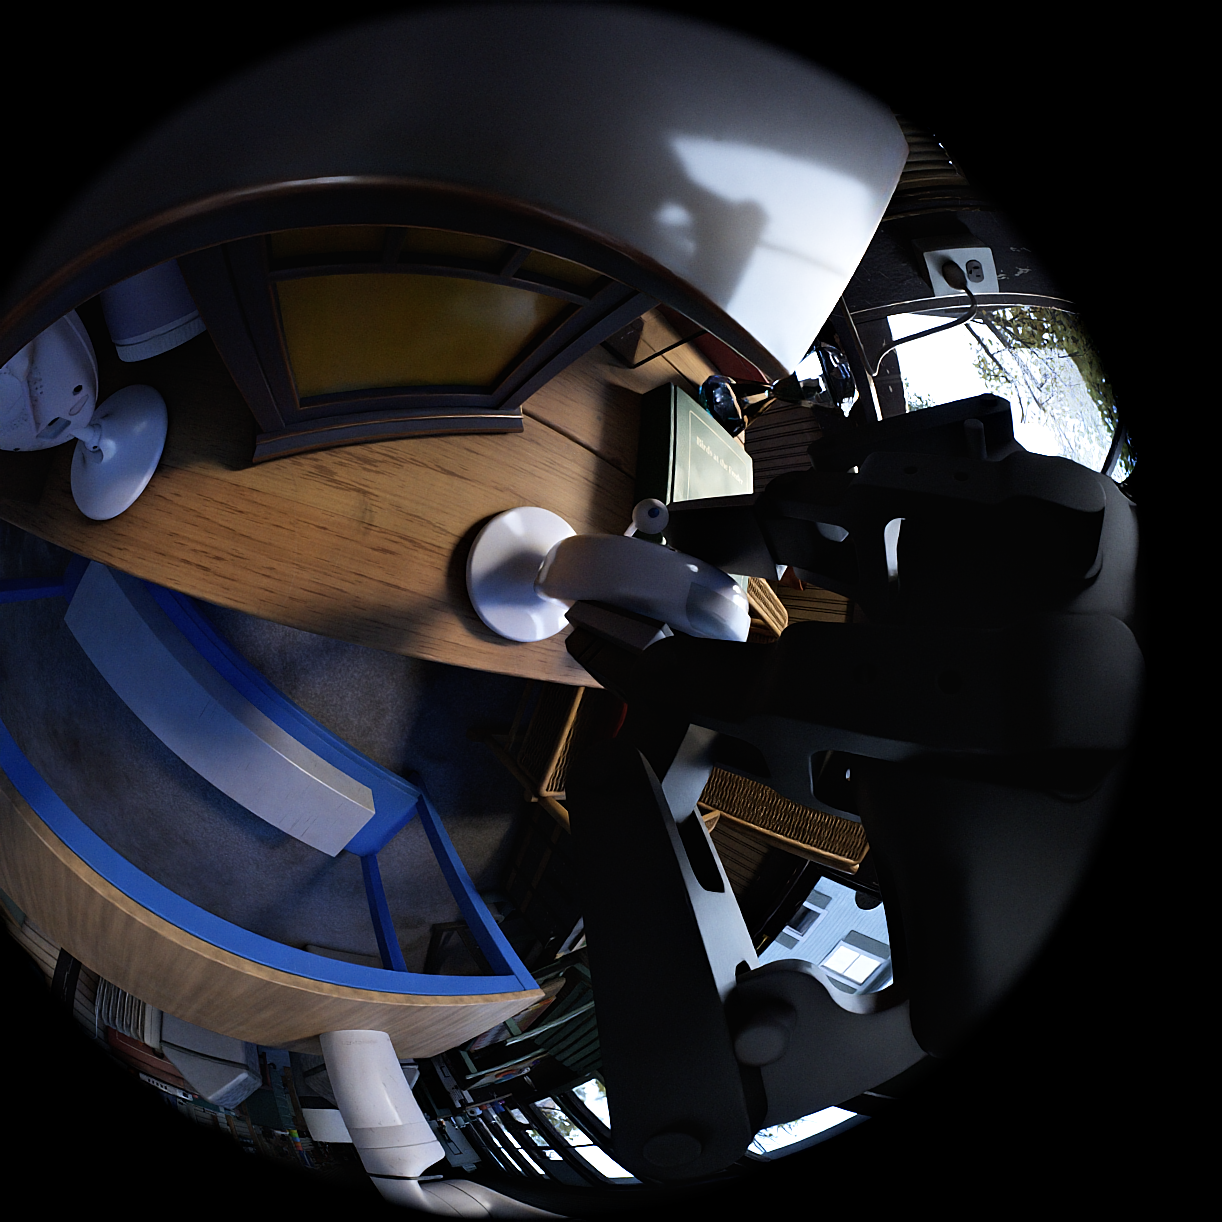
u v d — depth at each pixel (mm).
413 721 876
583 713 639
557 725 678
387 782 704
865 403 276
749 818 595
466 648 162
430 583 150
